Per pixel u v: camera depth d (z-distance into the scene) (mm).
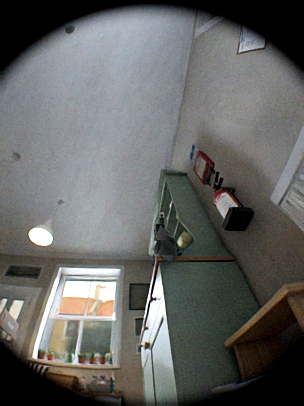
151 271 3849
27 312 2769
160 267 878
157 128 2561
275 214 726
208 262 935
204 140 1527
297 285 363
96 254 3967
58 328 2802
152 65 2096
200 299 756
